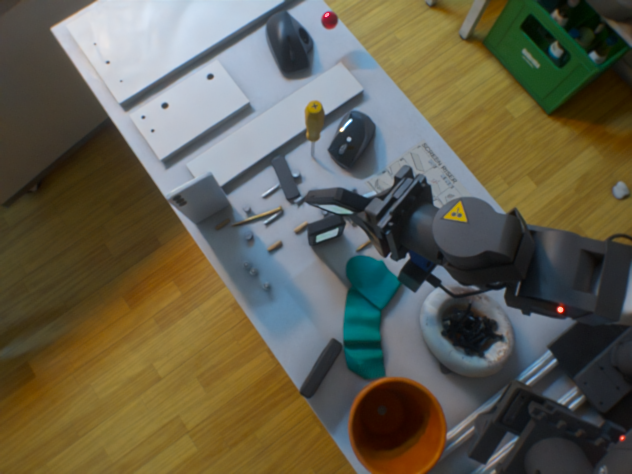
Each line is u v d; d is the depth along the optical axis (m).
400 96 0.858
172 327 1.516
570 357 0.728
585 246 0.388
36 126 1.330
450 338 0.741
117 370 1.483
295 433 1.446
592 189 1.641
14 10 1.017
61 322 1.515
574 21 1.677
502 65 1.751
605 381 0.710
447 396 0.738
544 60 1.552
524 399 0.423
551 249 0.399
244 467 1.422
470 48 1.766
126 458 1.423
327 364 0.686
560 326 0.765
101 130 1.672
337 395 0.737
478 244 0.366
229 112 0.829
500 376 0.746
